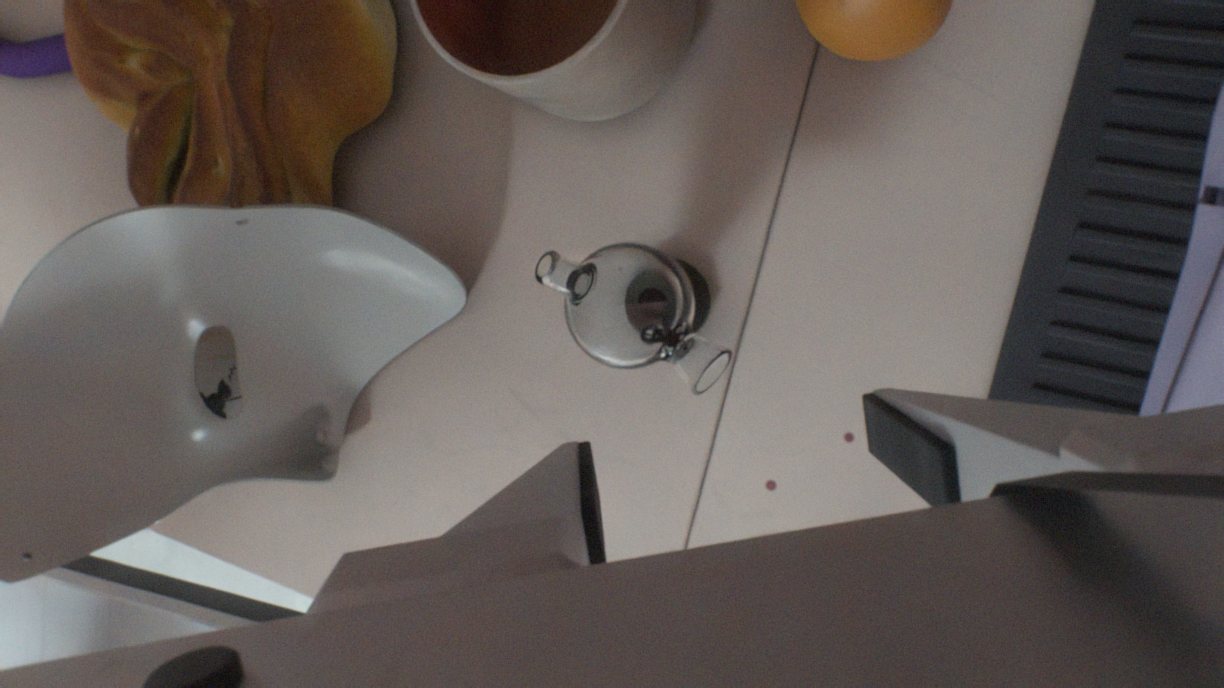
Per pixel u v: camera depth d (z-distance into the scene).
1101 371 0.301
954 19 0.313
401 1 0.384
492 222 0.377
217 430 0.360
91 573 0.528
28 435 0.330
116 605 0.497
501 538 0.084
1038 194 0.308
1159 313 0.294
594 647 0.057
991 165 0.312
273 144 0.368
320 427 0.399
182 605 0.495
